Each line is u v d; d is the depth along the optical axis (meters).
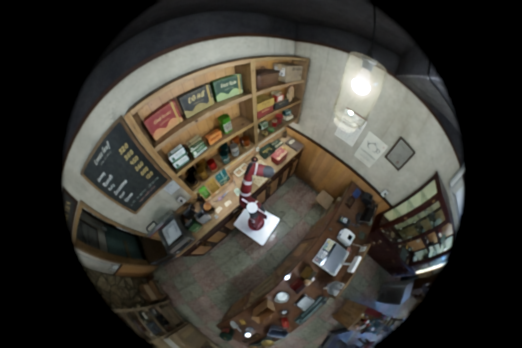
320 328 0.885
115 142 0.405
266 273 1.715
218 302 1.340
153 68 0.361
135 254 1.323
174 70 0.488
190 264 1.710
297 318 0.677
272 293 0.924
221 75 0.767
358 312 0.650
